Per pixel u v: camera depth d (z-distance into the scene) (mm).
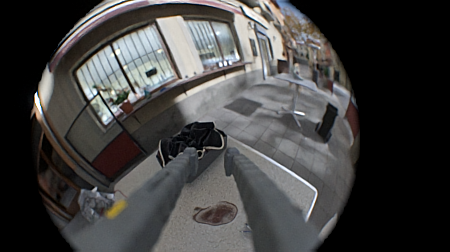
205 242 151
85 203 300
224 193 248
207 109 2070
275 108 1438
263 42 1989
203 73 1375
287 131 998
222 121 1697
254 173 78
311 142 661
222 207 218
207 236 164
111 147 1219
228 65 1583
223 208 215
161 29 777
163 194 59
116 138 1218
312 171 463
